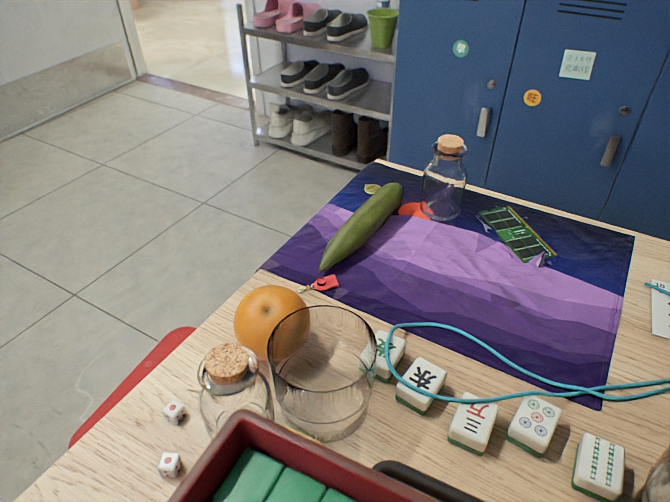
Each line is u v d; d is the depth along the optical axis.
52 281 1.618
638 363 0.459
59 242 1.774
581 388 0.429
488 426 0.387
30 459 1.153
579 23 1.248
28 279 1.625
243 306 0.433
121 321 1.483
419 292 0.530
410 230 0.613
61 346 1.410
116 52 2.779
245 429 0.320
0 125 2.325
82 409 1.254
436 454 0.391
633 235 0.607
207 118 2.560
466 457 0.389
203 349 0.472
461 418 0.392
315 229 0.612
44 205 1.954
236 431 0.313
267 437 0.312
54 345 1.413
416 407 0.415
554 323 0.495
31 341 1.424
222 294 1.570
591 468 0.361
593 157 1.414
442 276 0.549
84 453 0.392
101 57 2.703
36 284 1.607
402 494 0.277
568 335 0.483
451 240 0.598
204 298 1.557
